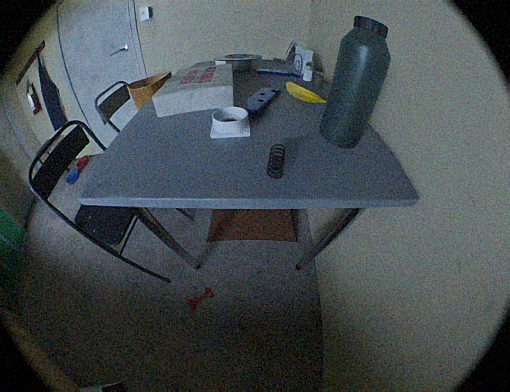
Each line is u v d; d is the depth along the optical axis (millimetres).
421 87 192
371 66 165
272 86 501
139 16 512
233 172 257
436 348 93
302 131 331
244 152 285
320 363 547
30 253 644
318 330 663
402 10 106
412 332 185
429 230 223
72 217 977
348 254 563
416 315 197
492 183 66
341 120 262
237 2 573
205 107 380
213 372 527
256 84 510
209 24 695
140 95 613
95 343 468
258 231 916
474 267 89
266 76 583
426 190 237
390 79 282
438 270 178
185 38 756
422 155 241
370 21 113
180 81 386
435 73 136
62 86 677
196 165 266
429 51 119
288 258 904
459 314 84
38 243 744
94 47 562
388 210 368
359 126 258
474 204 111
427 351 112
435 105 171
